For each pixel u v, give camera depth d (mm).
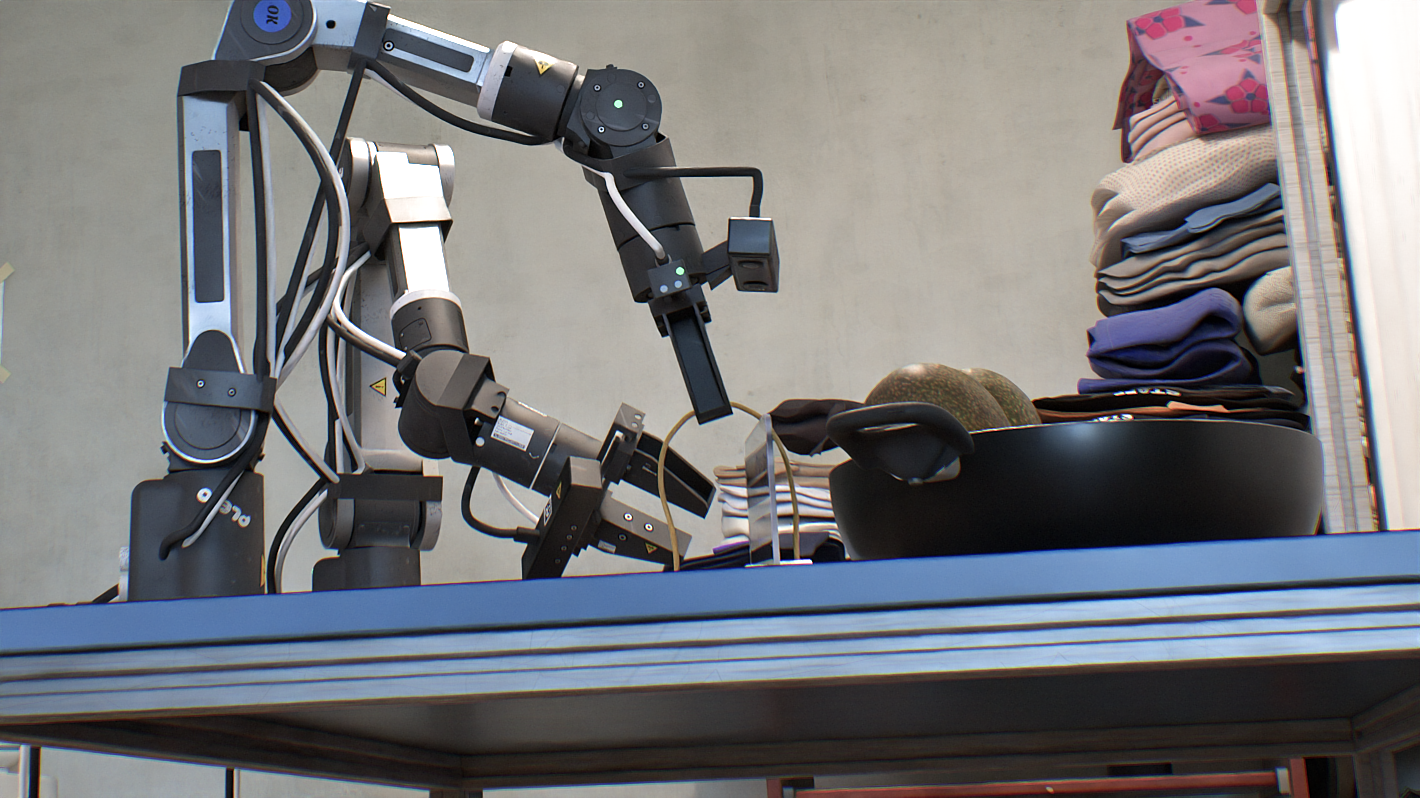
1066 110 3317
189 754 1623
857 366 3271
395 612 1196
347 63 1748
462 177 3465
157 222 3540
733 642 1171
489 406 1888
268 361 1622
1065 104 3320
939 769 2266
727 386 3299
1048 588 1138
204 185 1685
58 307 3532
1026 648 1141
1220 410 2602
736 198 3375
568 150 1720
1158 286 2834
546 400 3344
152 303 3504
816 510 2833
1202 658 1124
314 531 3355
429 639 1199
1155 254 2857
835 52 3408
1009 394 1416
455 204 3455
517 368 3366
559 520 1839
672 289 1620
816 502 2836
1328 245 2339
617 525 1915
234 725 1717
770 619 1169
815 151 3372
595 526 1914
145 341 3489
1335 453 2281
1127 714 2063
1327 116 2399
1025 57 3351
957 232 3298
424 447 1916
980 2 3387
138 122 3594
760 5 3452
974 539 1303
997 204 3298
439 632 1200
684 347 1679
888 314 3283
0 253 3576
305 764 1870
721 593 1167
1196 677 1669
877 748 2282
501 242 3425
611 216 1701
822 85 3398
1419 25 1840
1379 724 2076
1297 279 2335
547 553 1863
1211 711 2060
